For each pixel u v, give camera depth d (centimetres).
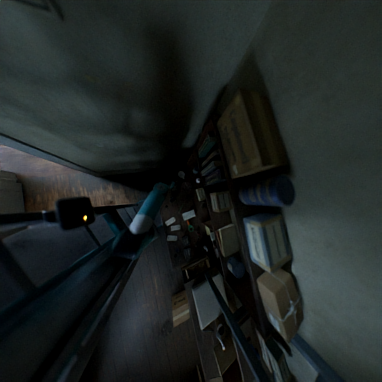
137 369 126.9
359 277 26.0
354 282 27.0
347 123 23.4
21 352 18.0
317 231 32.6
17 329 17.5
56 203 28.5
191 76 47.7
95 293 34.7
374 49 18.7
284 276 40.0
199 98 59.9
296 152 33.8
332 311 32.4
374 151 21.0
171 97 55.7
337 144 25.5
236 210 43.6
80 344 25.0
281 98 34.5
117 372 119.7
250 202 41.0
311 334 39.8
